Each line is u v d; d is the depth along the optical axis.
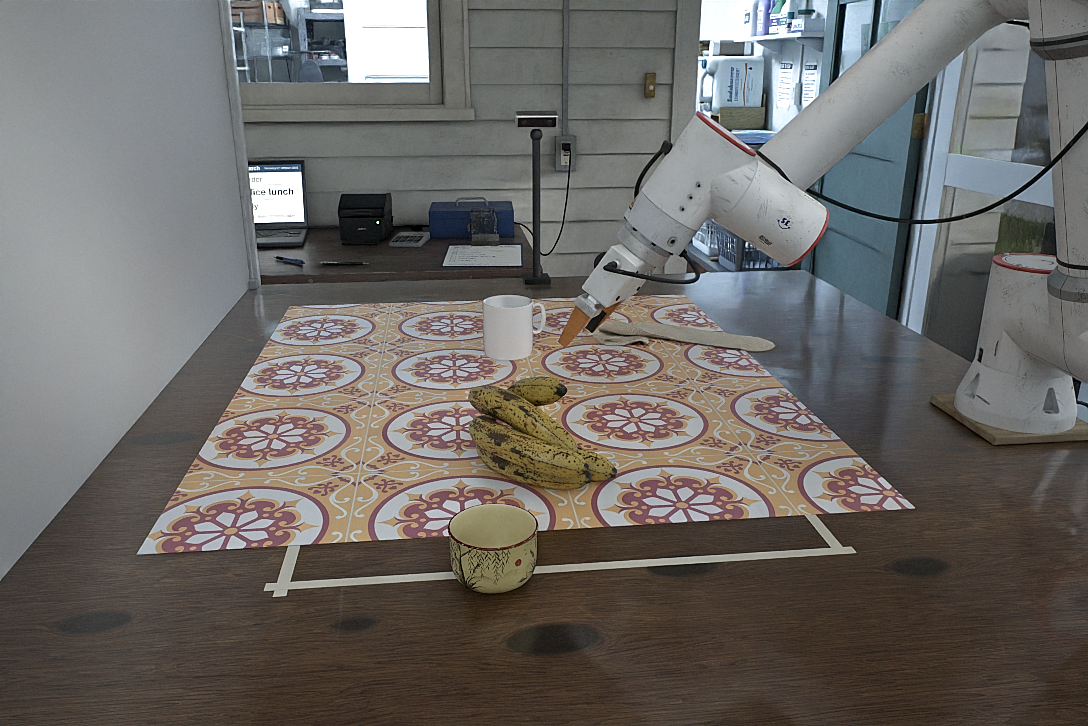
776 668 0.696
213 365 1.400
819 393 1.281
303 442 1.111
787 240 0.931
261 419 1.184
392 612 0.767
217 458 1.066
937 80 3.067
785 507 0.948
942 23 0.969
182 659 0.706
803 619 0.757
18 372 0.862
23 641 0.728
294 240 2.591
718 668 0.696
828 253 3.988
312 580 0.815
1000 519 0.925
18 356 0.863
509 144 2.891
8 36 0.867
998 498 0.970
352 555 0.856
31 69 0.913
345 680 0.682
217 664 0.700
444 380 1.331
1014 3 0.919
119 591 0.797
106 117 1.114
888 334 1.564
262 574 0.824
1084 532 0.899
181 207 1.420
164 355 1.307
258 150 2.801
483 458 1.026
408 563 0.842
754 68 5.002
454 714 0.646
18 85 0.884
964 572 0.828
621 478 1.015
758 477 1.017
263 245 2.560
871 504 0.955
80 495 0.976
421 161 2.880
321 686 0.675
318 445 1.103
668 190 0.914
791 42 4.715
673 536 0.891
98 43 1.097
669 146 0.922
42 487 0.903
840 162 3.832
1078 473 1.030
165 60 1.365
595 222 3.020
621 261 0.923
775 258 0.962
